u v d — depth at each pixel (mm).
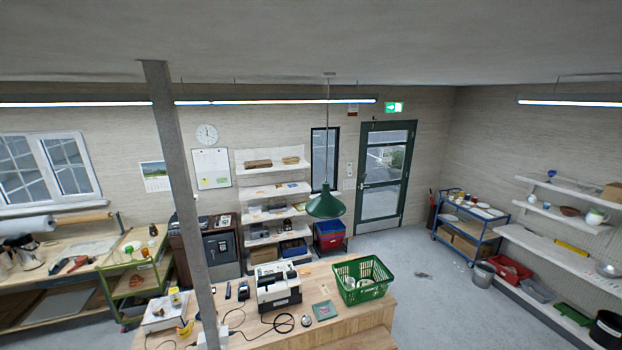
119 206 2926
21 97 1485
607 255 2455
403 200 4423
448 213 4114
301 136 3369
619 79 2121
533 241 2840
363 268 2266
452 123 4123
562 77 1854
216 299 1926
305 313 1802
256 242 3250
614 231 2386
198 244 1209
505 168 3368
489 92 3469
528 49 684
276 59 875
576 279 2712
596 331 2303
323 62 960
